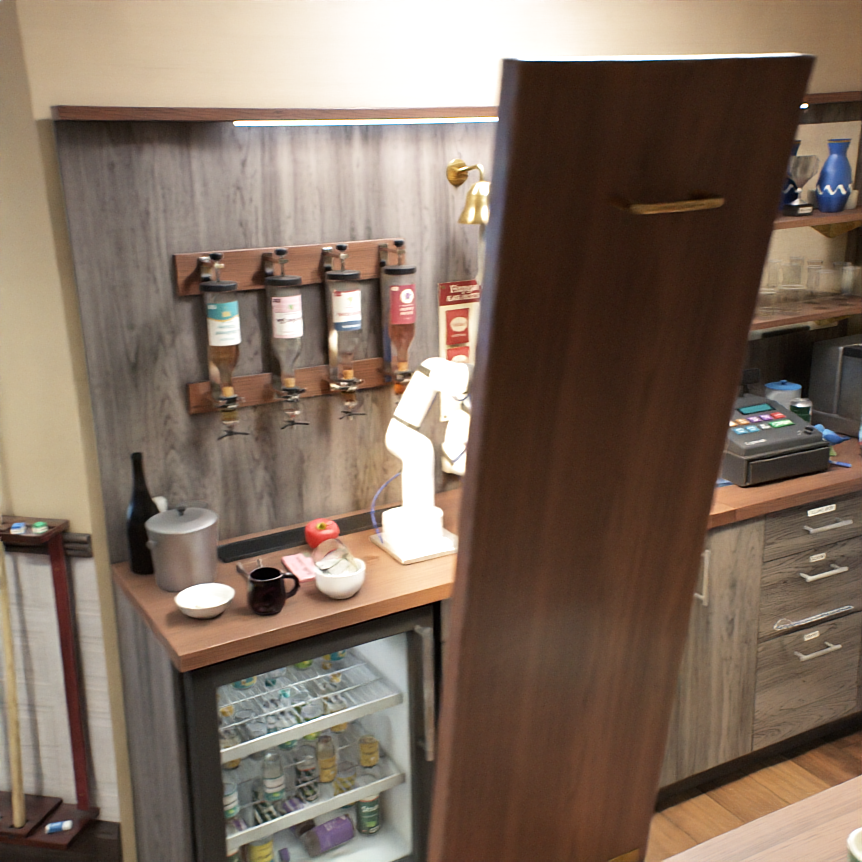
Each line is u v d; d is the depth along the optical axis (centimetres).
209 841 233.1
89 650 274.2
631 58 93.1
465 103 287.3
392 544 266.3
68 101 238.2
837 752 339.6
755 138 103.1
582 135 92.7
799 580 313.8
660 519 119.8
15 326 252.3
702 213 103.7
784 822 156.5
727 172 103.1
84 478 259.6
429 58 278.9
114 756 281.9
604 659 125.2
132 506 252.8
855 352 344.5
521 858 132.7
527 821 130.3
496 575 110.1
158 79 246.4
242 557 264.2
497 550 108.6
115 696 277.8
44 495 264.1
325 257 270.8
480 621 111.7
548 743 126.2
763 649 313.1
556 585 115.5
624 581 121.1
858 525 321.1
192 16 247.0
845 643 331.7
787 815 158.0
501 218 92.3
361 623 239.7
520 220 93.1
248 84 256.8
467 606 109.8
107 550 266.9
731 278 109.5
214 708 225.7
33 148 237.8
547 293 98.0
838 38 349.5
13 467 264.1
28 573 272.3
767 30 334.1
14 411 259.3
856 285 378.5
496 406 100.5
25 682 282.6
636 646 127.3
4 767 292.6
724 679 307.6
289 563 257.8
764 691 317.9
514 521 108.2
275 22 256.7
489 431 101.4
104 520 264.6
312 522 268.7
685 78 95.9
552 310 99.1
